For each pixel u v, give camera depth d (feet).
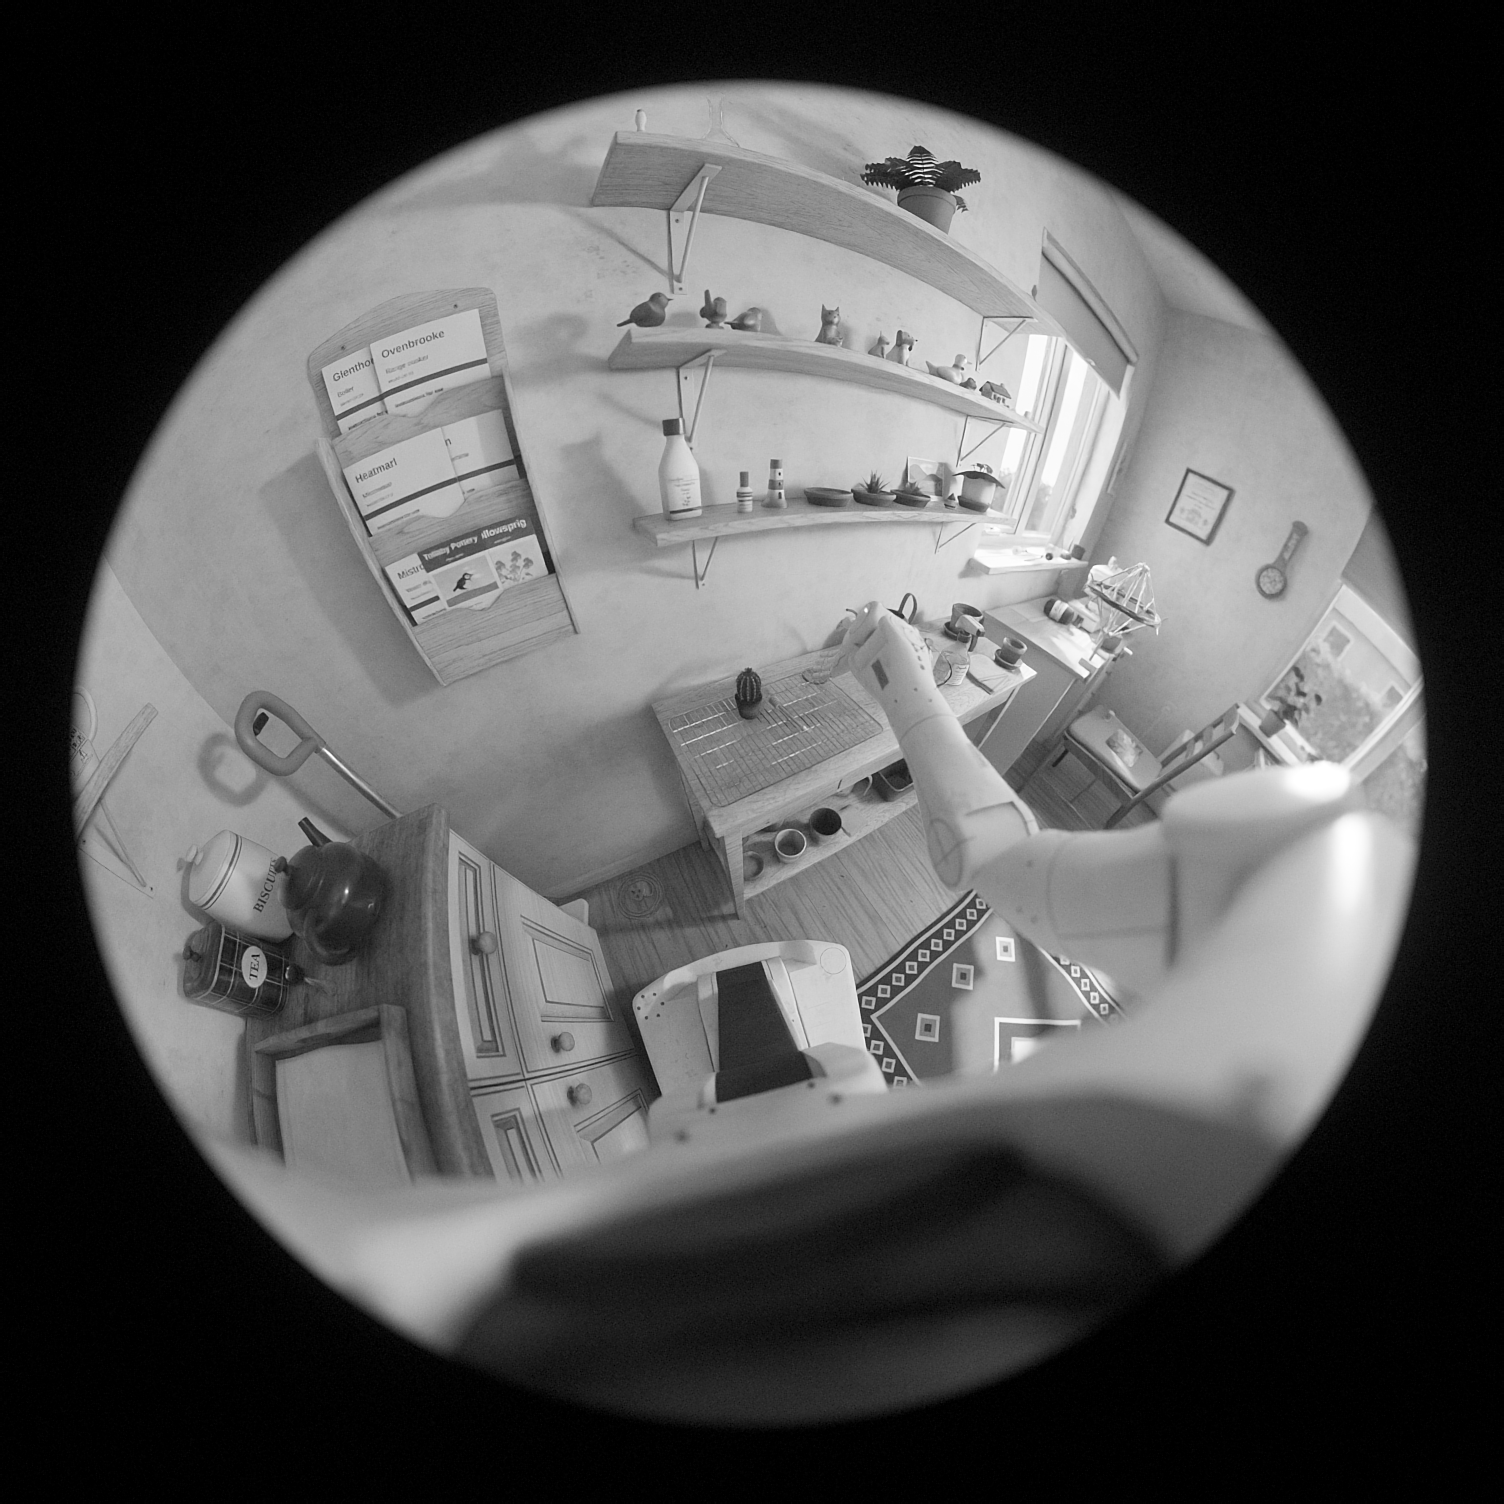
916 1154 0.172
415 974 0.887
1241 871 0.184
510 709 2.094
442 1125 0.570
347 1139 0.401
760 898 4.015
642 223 0.558
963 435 2.040
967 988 3.136
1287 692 1.910
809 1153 0.239
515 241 0.434
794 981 2.374
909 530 2.589
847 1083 0.613
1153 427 2.395
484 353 0.745
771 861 3.654
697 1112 0.640
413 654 1.512
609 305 0.837
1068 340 1.503
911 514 1.880
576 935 2.691
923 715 1.243
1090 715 3.915
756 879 3.463
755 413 1.507
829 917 3.835
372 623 1.270
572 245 0.548
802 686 2.650
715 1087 0.968
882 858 4.305
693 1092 0.750
